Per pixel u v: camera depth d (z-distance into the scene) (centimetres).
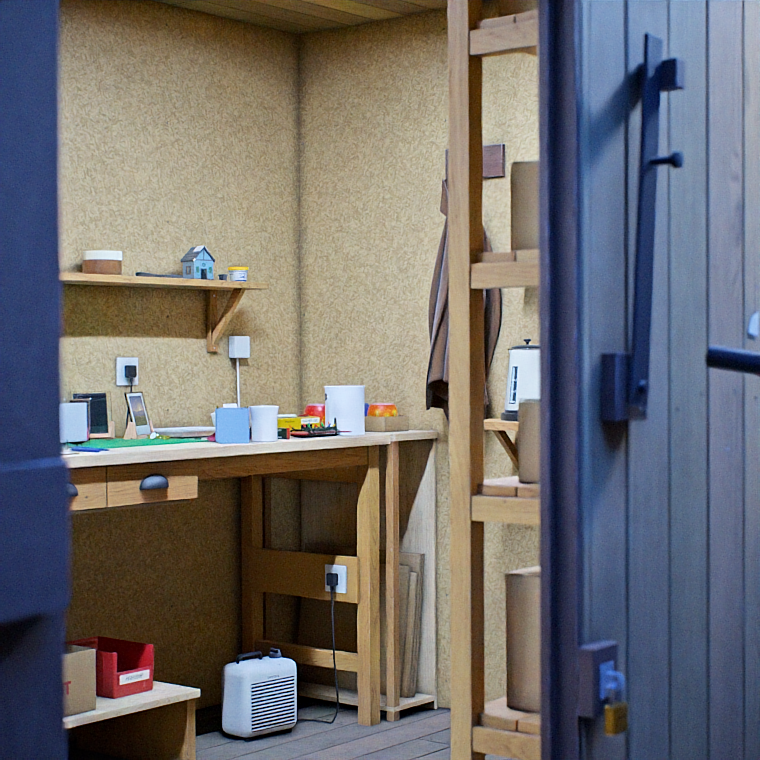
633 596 213.5
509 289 486.6
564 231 202.6
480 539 272.4
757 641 243.9
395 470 489.0
